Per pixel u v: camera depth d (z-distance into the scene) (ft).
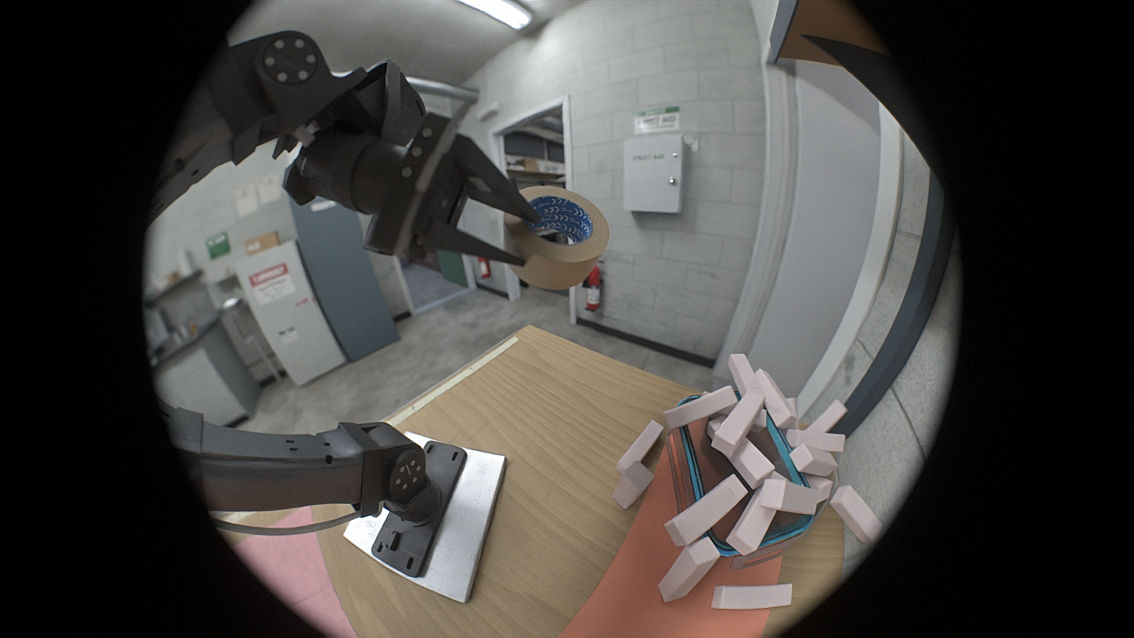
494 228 8.114
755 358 3.436
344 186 0.326
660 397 1.155
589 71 3.795
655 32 2.592
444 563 0.409
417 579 0.324
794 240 2.435
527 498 0.713
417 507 0.504
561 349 1.674
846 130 1.158
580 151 4.819
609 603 0.303
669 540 0.475
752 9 1.219
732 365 0.915
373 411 3.815
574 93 4.254
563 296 9.190
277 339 3.328
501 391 1.302
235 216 2.397
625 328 5.883
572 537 0.555
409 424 1.034
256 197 2.864
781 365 3.064
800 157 1.924
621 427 1.012
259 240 2.856
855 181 1.355
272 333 3.204
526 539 0.553
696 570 0.251
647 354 5.395
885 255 0.378
